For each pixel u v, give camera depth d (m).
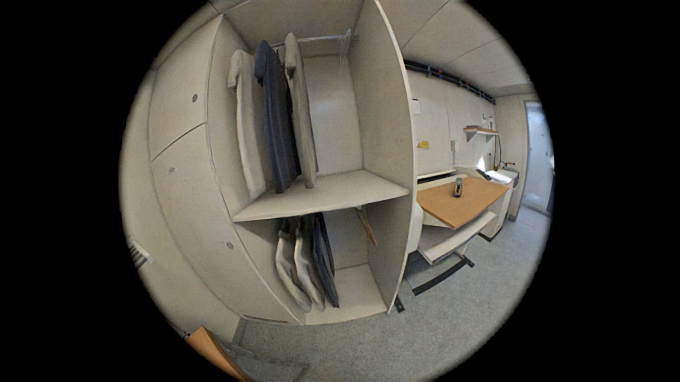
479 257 0.771
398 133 0.423
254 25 0.284
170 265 0.237
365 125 0.747
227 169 0.384
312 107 0.800
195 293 0.314
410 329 0.484
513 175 0.666
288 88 0.648
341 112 0.830
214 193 0.320
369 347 0.433
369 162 0.805
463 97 0.883
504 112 0.769
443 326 0.381
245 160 0.380
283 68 0.515
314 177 0.489
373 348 0.419
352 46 0.584
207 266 0.391
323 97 0.791
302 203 0.439
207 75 0.223
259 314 0.527
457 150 0.968
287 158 0.558
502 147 0.994
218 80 0.284
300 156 0.409
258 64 0.279
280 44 0.431
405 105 0.340
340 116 0.836
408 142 0.376
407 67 0.730
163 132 0.217
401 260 0.503
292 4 0.231
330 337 0.549
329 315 0.694
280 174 0.428
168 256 0.248
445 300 0.584
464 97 0.883
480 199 0.429
